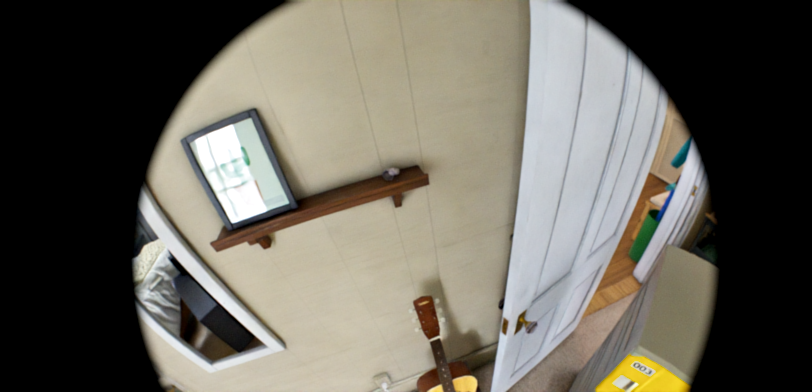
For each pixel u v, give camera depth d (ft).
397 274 3.156
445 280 3.530
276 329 3.097
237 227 1.973
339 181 2.199
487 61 1.923
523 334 3.725
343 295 3.091
